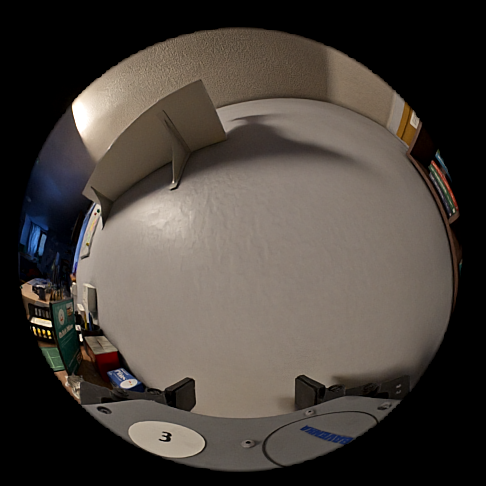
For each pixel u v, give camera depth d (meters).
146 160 0.257
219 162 0.217
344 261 0.115
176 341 0.136
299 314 0.114
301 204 0.148
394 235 0.095
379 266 0.097
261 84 0.290
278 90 0.316
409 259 0.075
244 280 0.140
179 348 0.132
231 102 0.425
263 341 0.114
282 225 0.147
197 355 0.124
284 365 0.098
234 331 0.125
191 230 0.180
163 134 0.196
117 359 0.132
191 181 0.219
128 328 0.163
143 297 0.171
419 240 0.066
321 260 0.124
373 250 0.105
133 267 0.198
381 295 0.086
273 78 0.235
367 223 0.115
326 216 0.135
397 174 0.104
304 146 0.181
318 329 0.103
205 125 0.198
